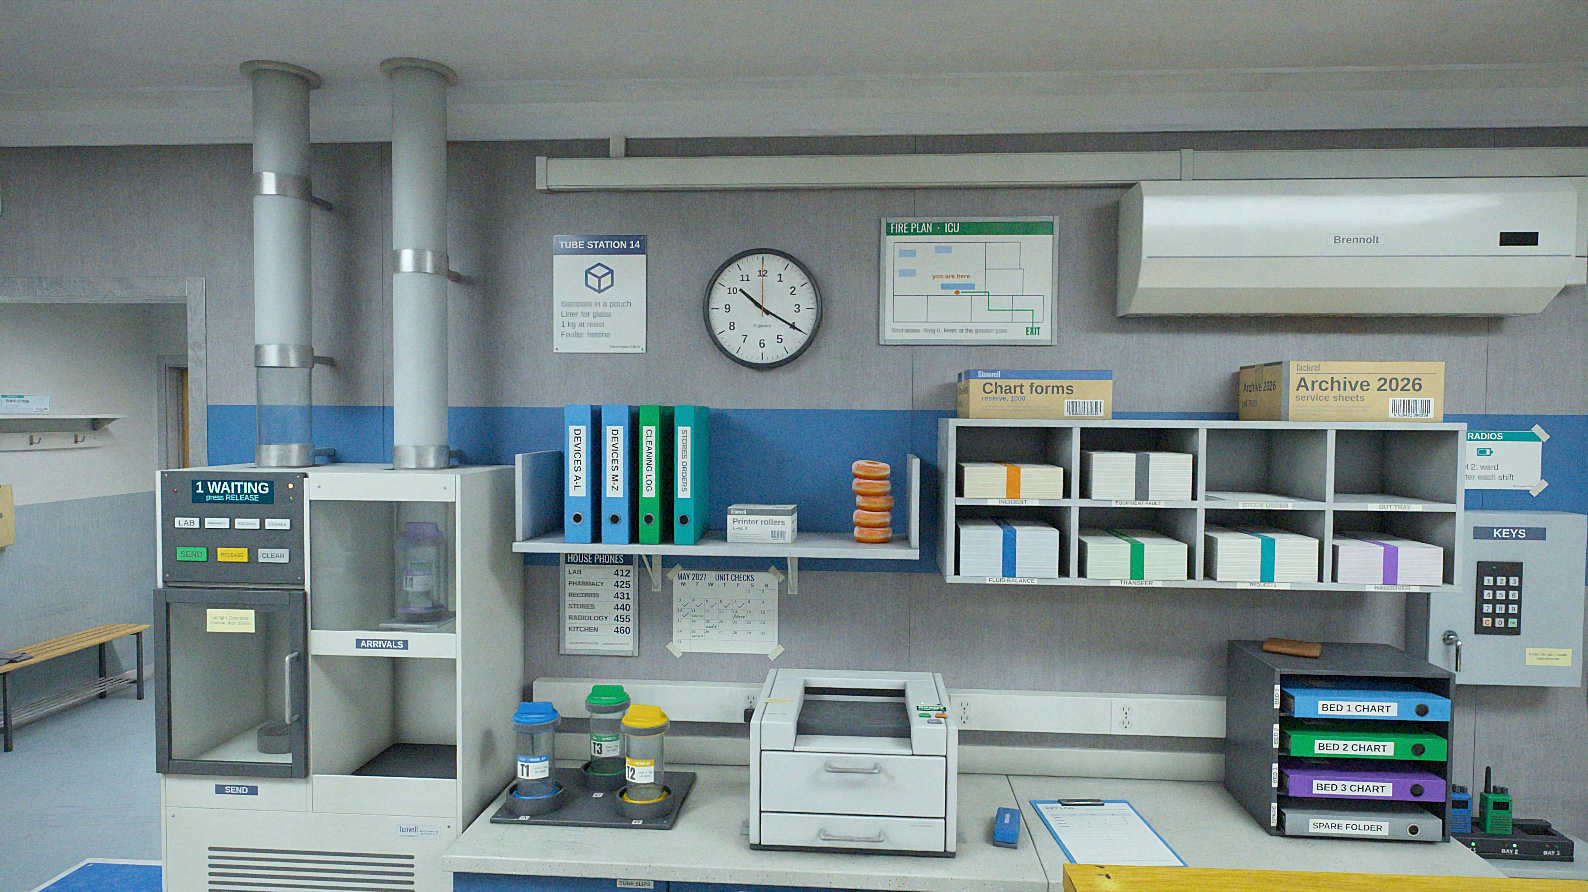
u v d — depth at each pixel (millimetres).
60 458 5507
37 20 1933
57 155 2471
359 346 2431
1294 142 2253
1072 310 2302
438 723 2437
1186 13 1856
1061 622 2330
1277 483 2219
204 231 2450
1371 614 2278
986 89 2237
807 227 2341
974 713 2299
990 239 2305
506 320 2402
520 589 2397
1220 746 2313
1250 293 2114
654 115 2336
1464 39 1973
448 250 2406
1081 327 2302
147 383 6170
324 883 2087
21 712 5088
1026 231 2298
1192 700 2267
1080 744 2337
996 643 2343
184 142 2433
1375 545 1994
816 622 2373
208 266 2453
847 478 2355
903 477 2345
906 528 2321
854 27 1936
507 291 2399
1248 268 2077
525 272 2394
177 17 1913
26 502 5286
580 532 2117
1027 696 2293
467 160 2395
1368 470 2255
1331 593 2282
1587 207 2150
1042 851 1924
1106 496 2013
